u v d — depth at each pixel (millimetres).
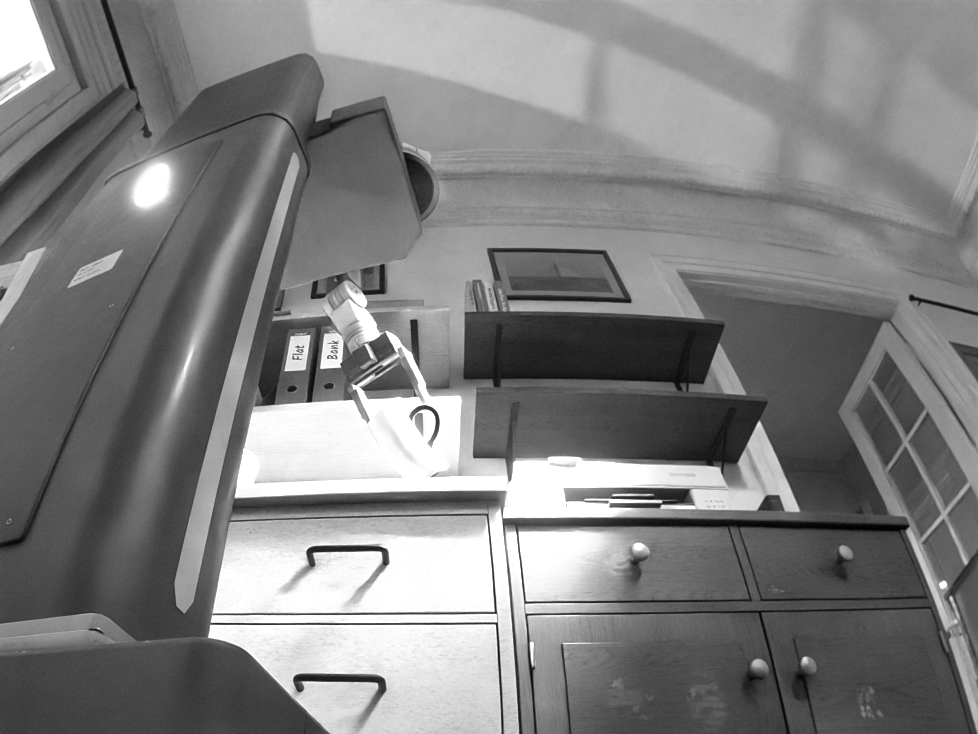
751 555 860
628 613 854
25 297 472
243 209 426
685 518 904
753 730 721
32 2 1321
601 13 1551
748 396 1298
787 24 1330
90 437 298
